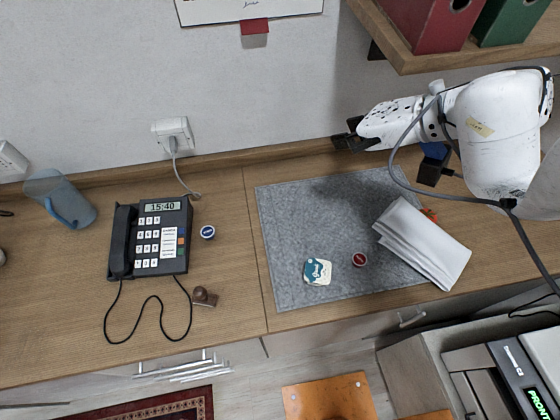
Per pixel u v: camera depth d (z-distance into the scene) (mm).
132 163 875
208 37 618
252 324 669
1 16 522
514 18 405
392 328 1296
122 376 974
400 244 724
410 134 435
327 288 709
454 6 427
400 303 692
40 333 663
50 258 765
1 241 794
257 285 719
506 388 675
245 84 727
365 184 884
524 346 620
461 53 429
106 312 687
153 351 640
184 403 1331
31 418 1311
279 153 918
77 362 630
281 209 837
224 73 692
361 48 705
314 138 931
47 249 779
